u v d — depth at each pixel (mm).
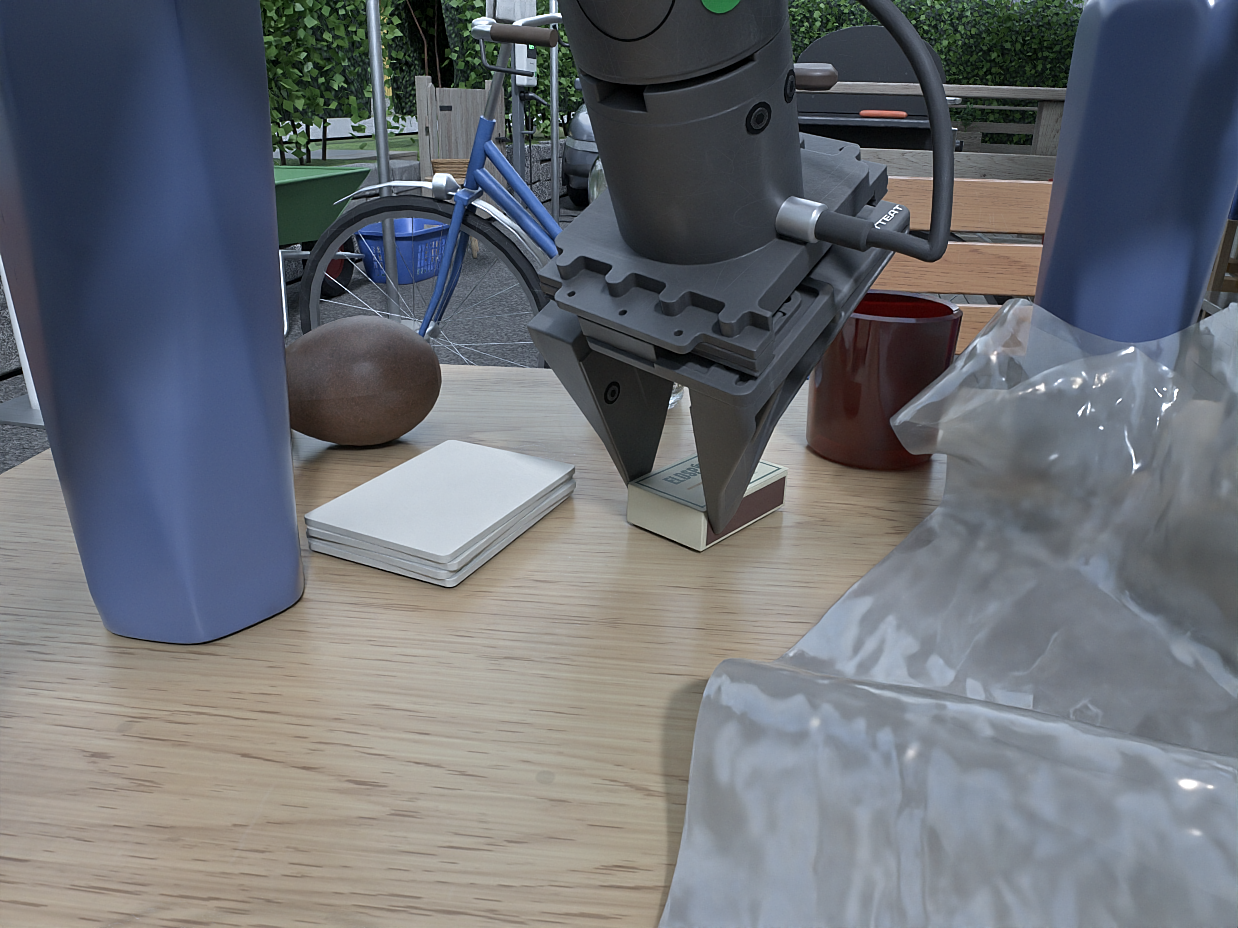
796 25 9892
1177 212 344
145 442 230
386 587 292
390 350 384
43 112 196
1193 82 325
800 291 265
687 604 285
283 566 270
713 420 259
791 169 244
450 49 6756
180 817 196
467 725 228
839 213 242
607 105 225
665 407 332
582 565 308
